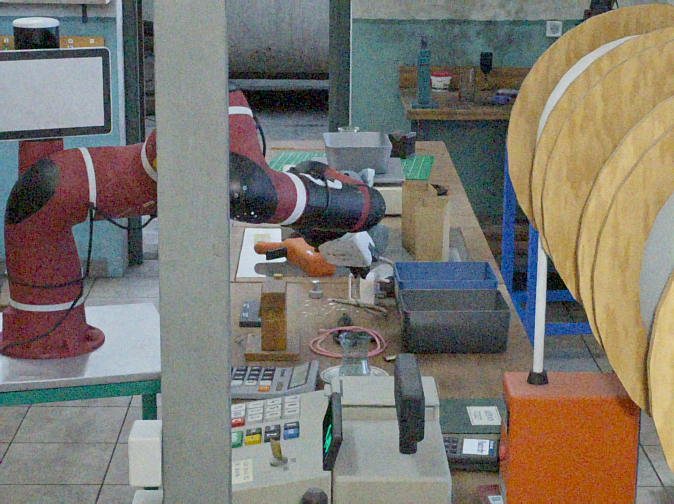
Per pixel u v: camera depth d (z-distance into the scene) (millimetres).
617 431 1658
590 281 1227
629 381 1175
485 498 2242
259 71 10915
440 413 2550
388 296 3276
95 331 3006
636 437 1661
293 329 3046
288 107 11442
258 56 10882
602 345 1241
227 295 1792
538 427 1656
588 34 1655
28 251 2840
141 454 1825
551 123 1475
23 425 5102
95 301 6503
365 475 1950
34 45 2809
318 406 2185
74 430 5061
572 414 1653
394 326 3070
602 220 1215
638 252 1151
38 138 2844
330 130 7044
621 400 1650
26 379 2762
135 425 1859
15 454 4858
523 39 6634
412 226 3610
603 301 1160
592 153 1407
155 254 7284
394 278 3189
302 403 2208
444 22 6614
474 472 2352
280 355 2858
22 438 4990
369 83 6675
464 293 3020
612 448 1663
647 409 1181
